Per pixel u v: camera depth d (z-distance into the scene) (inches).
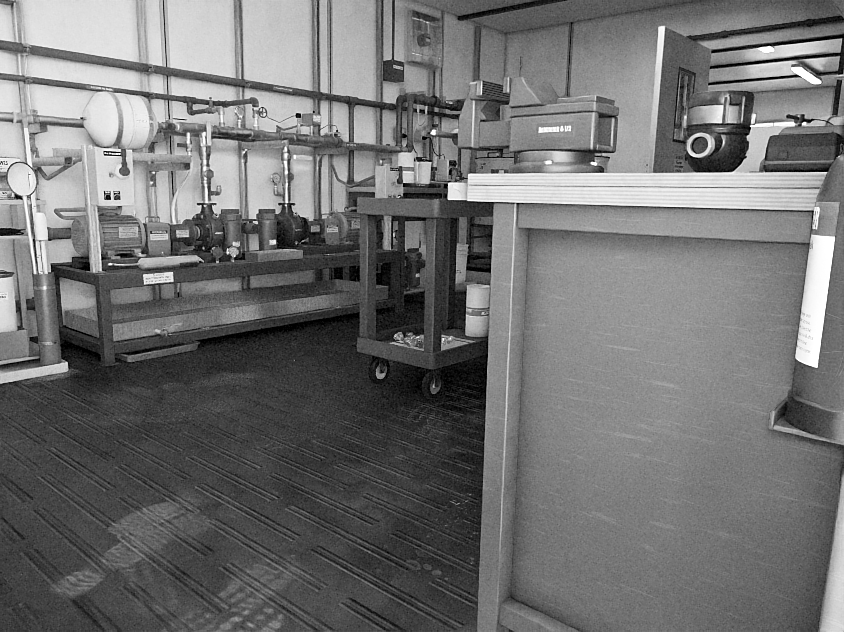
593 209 38.25
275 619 53.23
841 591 32.10
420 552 63.52
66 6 139.20
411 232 231.78
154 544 64.07
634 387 39.65
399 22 213.44
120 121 129.29
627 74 228.95
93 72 145.04
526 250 43.03
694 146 36.26
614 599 42.42
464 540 65.86
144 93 150.57
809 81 329.60
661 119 188.48
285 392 112.85
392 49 208.11
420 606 55.24
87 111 128.91
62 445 88.05
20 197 124.44
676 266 37.07
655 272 37.90
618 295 39.55
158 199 160.23
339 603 55.44
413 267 202.69
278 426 96.59
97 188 120.73
